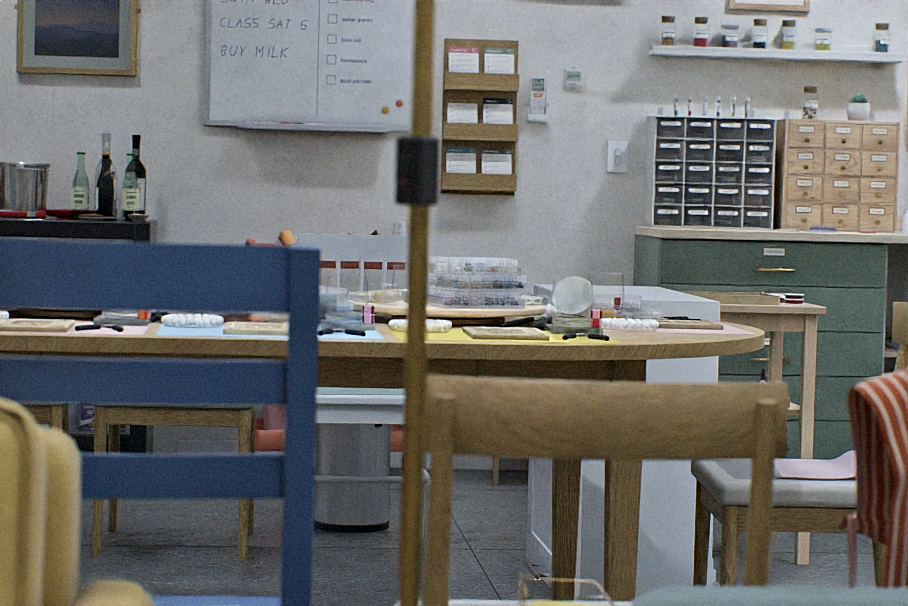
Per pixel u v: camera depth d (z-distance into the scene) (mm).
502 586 5537
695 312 5197
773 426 2509
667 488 5213
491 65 7752
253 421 6193
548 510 5601
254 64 7691
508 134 7740
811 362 5949
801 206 7715
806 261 7415
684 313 5195
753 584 2545
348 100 7728
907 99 7911
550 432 2474
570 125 7821
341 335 3847
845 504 4226
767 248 7398
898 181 7943
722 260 7388
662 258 7369
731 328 4346
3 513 2041
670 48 7734
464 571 5740
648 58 7835
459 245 7807
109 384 2432
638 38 7828
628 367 3987
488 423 2482
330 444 6346
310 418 2471
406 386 2178
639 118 7843
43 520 2104
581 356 3788
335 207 7758
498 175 7744
